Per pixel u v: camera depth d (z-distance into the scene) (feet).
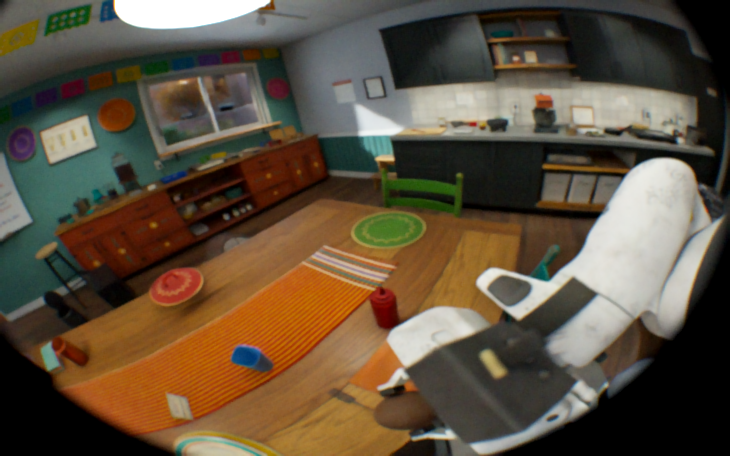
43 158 3.716
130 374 0.659
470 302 1.544
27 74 2.126
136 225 5.440
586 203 4.486
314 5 5.815
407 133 7.023
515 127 5.923
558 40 3.801
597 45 2.906
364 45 8.236
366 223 3.264
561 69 4.616
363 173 11.365
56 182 4.159
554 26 3.963
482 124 6.442
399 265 2.287
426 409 0.238
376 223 3.217
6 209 2.251
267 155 9.107
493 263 1.938
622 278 0.168
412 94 8.188
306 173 10.756
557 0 3.263
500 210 6.305
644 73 2.155
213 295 2.080
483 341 0.191
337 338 1.443
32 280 2.410
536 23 4.295
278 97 10.944
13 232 2.278
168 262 6.132
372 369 1.060
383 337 1.389
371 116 9.714
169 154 6.980
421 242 2.611
